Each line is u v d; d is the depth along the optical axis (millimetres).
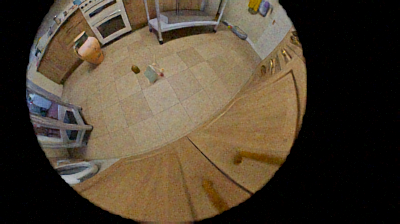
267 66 277
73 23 297
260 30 606
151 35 1012
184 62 797
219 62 802
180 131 553
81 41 440
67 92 696
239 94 432
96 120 570
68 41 412
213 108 610
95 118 577
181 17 713
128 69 784
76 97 663
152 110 623
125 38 1034
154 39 966
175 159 205
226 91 663
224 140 162
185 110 616
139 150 488
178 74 743
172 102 645
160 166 179
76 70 871
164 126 572
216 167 88
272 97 97
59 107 563
